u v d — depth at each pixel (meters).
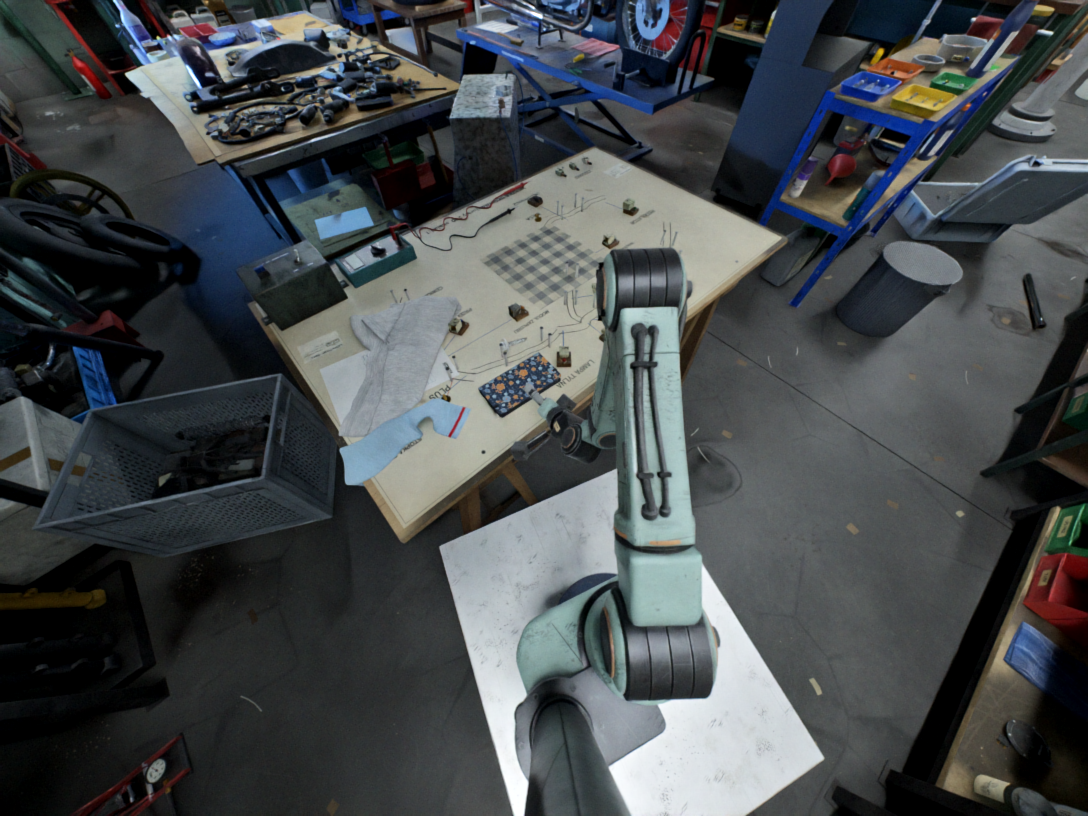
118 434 1.274
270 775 1.044
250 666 1.181
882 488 1.469
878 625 1.221
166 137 3.209
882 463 1.526
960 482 1.479
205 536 1.311
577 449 0.502
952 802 0.861
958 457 1.536
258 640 1.218
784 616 1.238
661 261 0.286
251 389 1.295
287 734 1.091
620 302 0.288
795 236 1.905
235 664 1.184
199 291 2.138
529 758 0.337
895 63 1.556
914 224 2.304
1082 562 1.103
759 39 2.904
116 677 1.164
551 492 1.475
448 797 1.017
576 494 0.666
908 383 1.738
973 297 2.041
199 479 1.294
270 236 2.417
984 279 2.119
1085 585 1.131
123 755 1.070
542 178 1.222
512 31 3.004
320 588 1.299
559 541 0.622
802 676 1.151
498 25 3.094
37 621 1.254
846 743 1.067
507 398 0.737
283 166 1.578
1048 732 0.955
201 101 1.770
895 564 1.320
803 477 1.497
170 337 1.947
